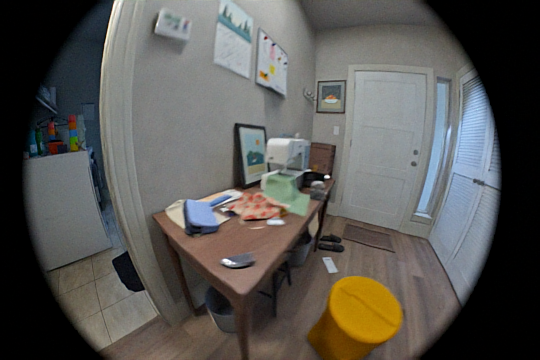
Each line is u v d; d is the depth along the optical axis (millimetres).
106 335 422
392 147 1538
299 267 1193
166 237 534
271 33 921
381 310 439
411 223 1491
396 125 1454
